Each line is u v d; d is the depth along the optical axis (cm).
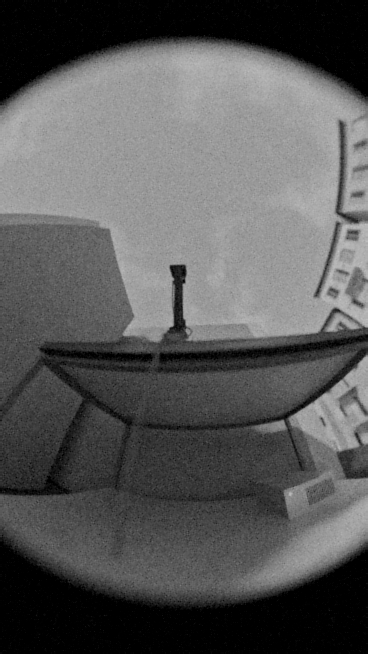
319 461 55.4
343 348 29.9
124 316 206.3
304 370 42.9
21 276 52.7
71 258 96.7
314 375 46.5
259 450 80.2
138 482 64.3
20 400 45.7
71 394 91.3
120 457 73.2
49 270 75.3
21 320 55.1
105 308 156.5
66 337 95.4
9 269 43.4
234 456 80.1
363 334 28.2
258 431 94.7
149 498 47.5
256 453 78.7
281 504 22.2
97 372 45.7
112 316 172.2
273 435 88.3
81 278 113.1
